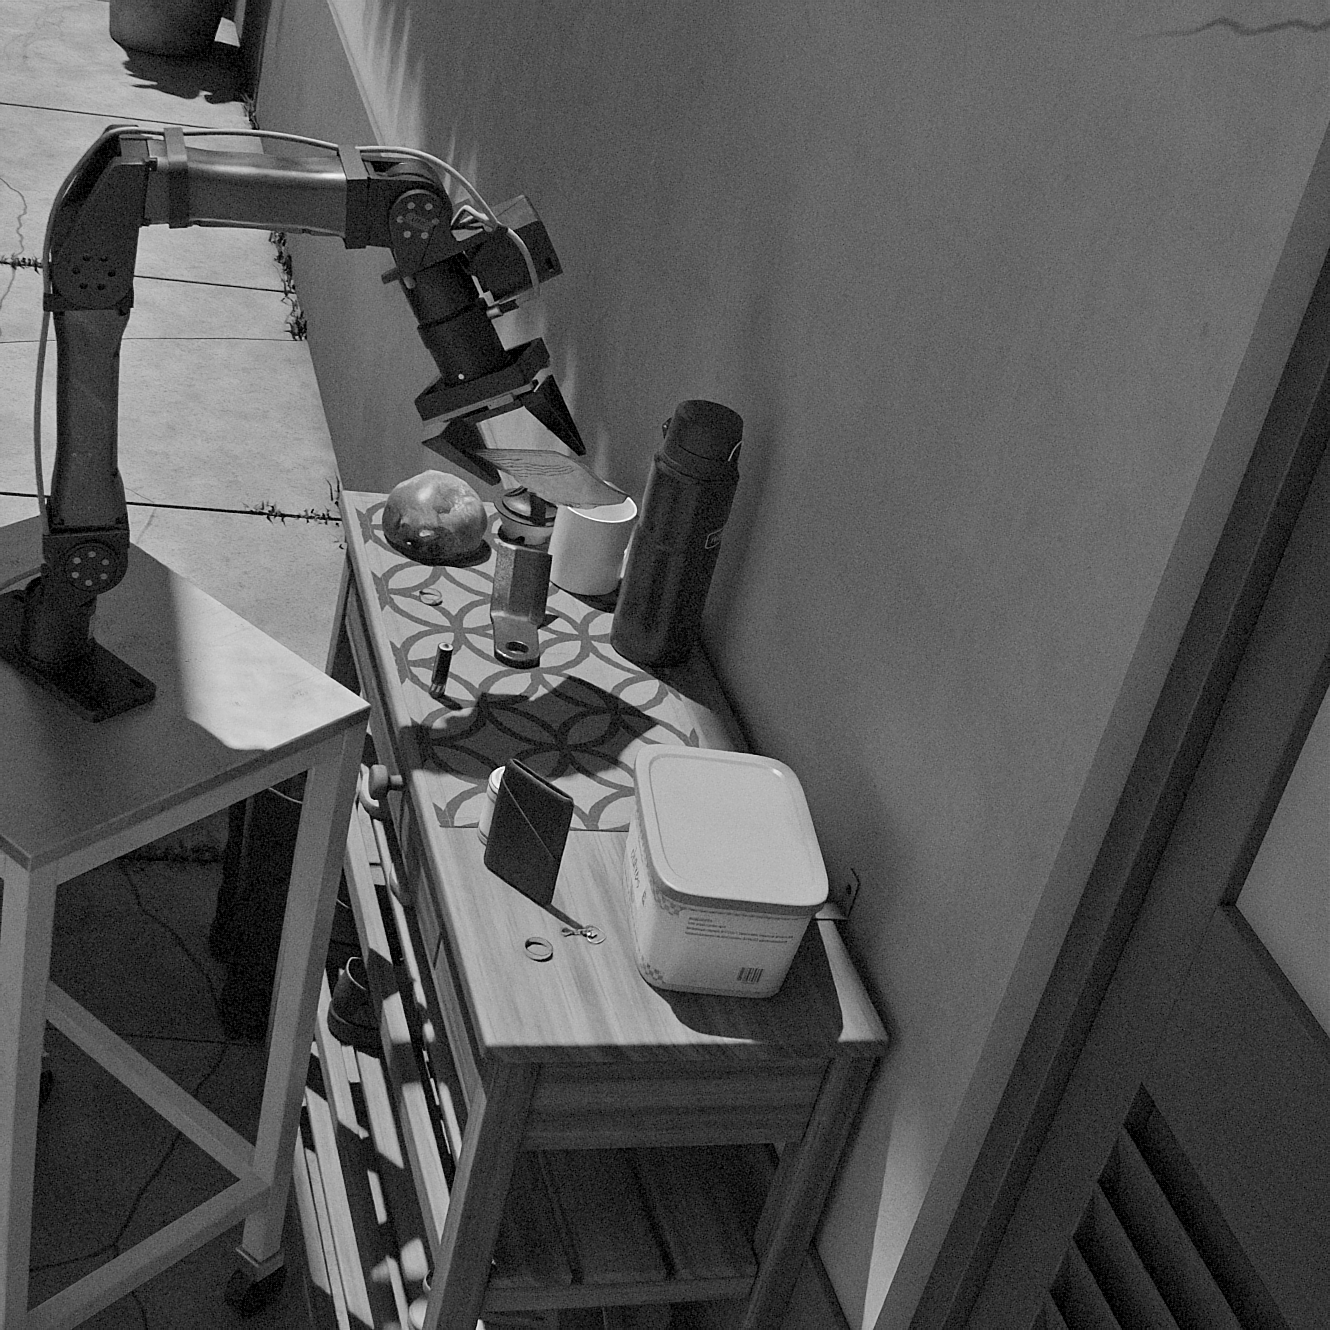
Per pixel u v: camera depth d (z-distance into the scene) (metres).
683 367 2.239
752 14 2.137
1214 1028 1.375
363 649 2.082
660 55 2.394
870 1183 1.702
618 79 2.532
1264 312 1.304
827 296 1.908
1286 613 1.340
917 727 1.684
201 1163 2.376
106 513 1.728
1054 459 1.519
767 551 1.992
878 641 1.760
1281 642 1.342
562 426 1.807
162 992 2.599
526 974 1.601
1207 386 1.350
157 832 1.708
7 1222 1.753
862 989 1.700
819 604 1.874
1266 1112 1.316
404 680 1.894
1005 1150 1.571
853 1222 1.725
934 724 1.658
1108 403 1.458
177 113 5.229
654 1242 1.758
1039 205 1.565
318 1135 2.356
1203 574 1.393
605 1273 1.712
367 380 3.699
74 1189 2.282
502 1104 1.573
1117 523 1.436
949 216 1.698
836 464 1.863
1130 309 1.440
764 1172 1.867
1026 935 1.506
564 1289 1.708
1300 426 1.309
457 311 1.763
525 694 1.930
